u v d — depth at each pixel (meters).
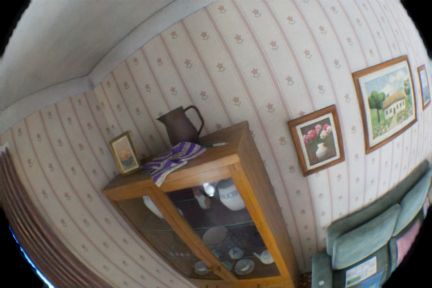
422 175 0.488
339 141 0.784
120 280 0.668
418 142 0.579
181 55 0.852
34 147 0.540
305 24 0.657
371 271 0.481
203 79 0.872
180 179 0.669
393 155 0.709
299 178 0.932
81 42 0.549
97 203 0.836
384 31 0.484
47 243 0.331
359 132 0.754
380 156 0.747
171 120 0.732
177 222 0.774
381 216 0.639
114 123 1.105
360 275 0.549
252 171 0.689
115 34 0.701
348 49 0.632
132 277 0.758
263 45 0.749
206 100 0.906
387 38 0.493
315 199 0.953
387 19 0.425
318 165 0.866
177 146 0.711
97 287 0.457
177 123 0.736
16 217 0.215
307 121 0.798
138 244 0.959
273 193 0.935
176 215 0.755
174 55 0.860
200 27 0.781
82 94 0.955
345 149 0.808
